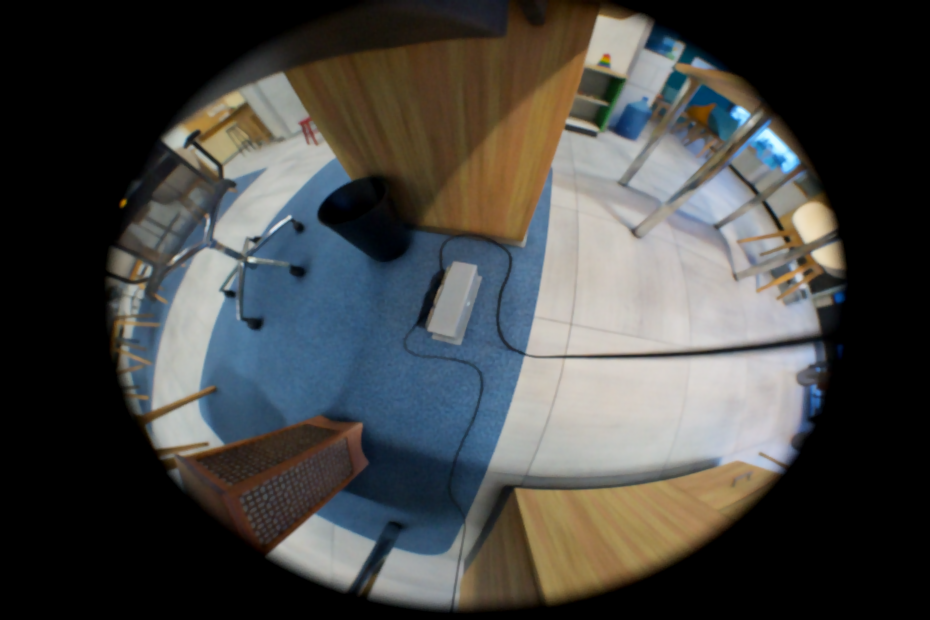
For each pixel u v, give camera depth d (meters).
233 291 0.622
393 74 0.172
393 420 0.478
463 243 0.682
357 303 0.609
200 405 0.406
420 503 0.366
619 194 0.801
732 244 0.718
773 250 0.564
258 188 1.008
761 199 0.392
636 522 0.152
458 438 0.460
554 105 0.205
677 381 0.481
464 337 0.567
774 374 0.399
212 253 0.769
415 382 0.521
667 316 0.570
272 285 0.645
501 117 0.254
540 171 0.366
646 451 0.398
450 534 0.309
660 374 0.498
